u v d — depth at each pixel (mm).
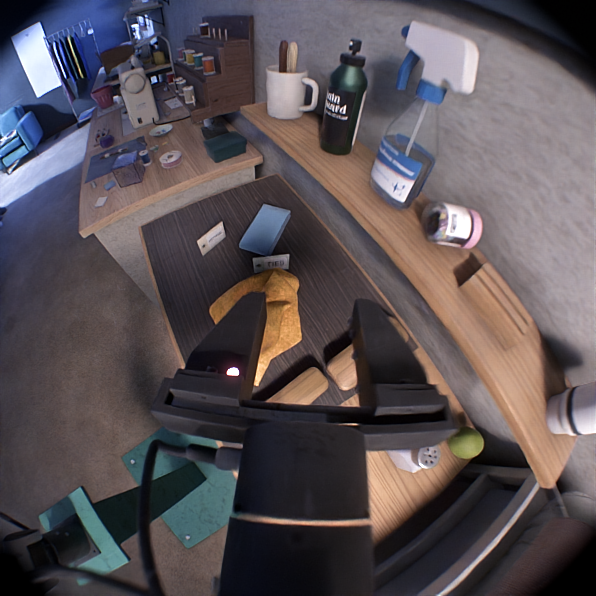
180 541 749
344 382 376
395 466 349
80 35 1584
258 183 637
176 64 624
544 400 184
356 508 67
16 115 1706
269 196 614
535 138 147
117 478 848
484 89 163
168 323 447
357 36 242
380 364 127
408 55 165
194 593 618
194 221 564
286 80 324
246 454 88
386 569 257
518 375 198
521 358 207
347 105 266
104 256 1410
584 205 131
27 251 1412
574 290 170
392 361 129
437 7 135
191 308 462
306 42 322
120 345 1156
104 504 332
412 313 462
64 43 1391
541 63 97
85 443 898
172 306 461
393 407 101
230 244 536
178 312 456
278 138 363
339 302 485
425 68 156
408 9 161
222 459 94
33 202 1700
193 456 96
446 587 155
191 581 651
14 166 2144
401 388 109
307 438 83
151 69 1119
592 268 143
